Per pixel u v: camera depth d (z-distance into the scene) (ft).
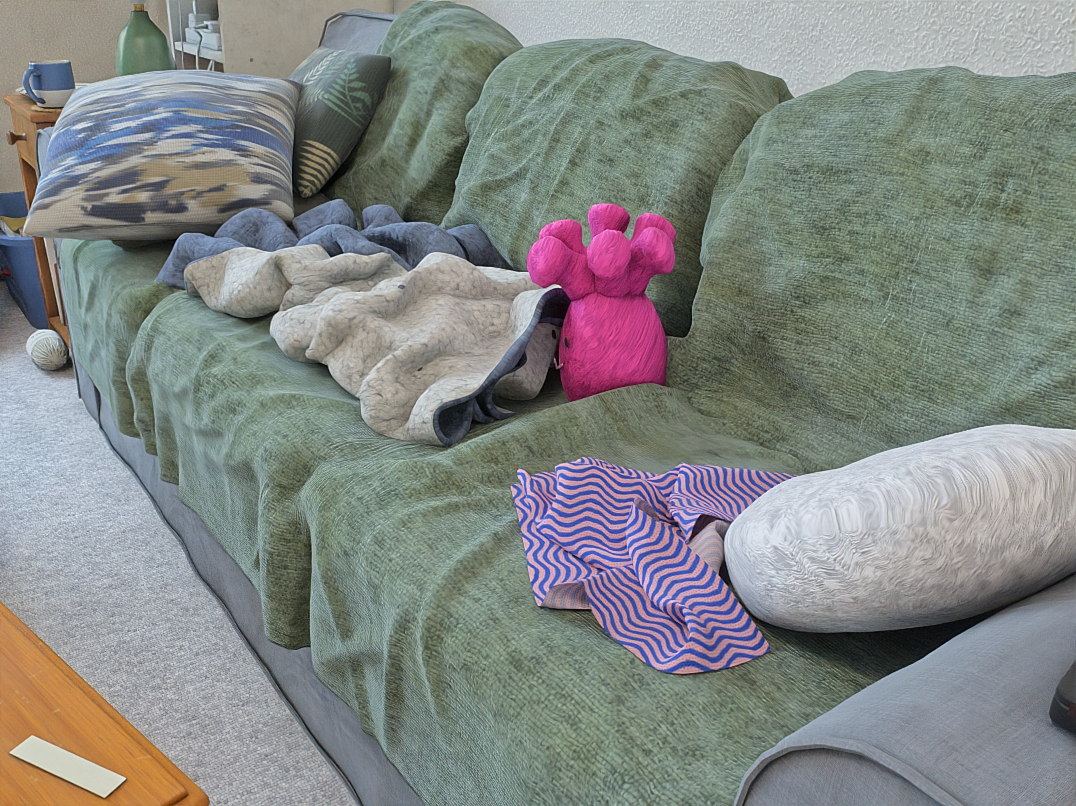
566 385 3.703
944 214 3.116
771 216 3.573
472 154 5.134
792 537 2.251
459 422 3.487
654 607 2.529
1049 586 2.141
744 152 3.909
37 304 8.307
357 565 2.924
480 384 3.393
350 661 3.081
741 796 1.864
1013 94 3.133
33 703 2.280
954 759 1.534
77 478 6.176
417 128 5.513
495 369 3.407
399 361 3.522
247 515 3.748
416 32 5.808
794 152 3.611
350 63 5.750
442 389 3.389
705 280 3.685
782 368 3.421
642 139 4.222
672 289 4.068
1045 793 1.461
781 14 4.877
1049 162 2.940
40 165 6.502
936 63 4.266
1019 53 3.965
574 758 2.188
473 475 3.100
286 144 5.467
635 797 2.048
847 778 1.646
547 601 2.526
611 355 3.570
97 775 2.084
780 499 2.420
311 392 3.709
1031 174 2.955
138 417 4.903
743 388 3.602
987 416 2.896
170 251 5.332
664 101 4.169
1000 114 3.110
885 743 1.590
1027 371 2.815
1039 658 1.761
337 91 5.703
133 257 5.263
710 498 3.049
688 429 3.514
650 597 2.517
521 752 2.300
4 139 9.306
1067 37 3.801
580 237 3.606
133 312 4.804
